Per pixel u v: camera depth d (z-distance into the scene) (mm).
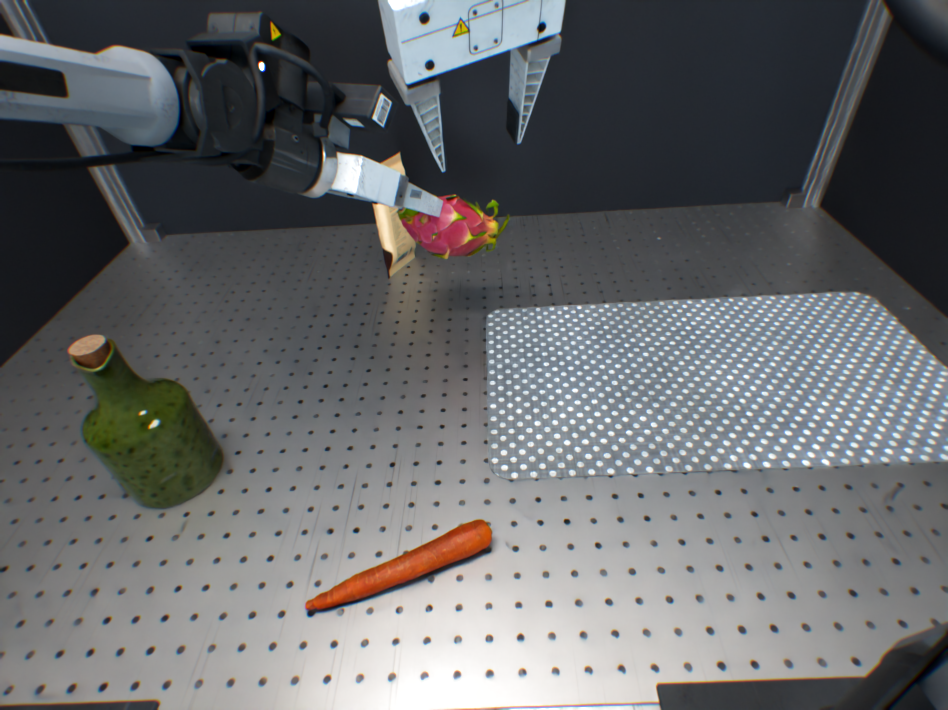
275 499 528
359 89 452
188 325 767
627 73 827
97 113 282
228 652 419
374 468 551
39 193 787
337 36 788
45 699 400
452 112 861
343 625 431
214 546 491
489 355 679
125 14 766
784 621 416
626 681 389
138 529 510
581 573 454
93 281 879
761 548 463
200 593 457
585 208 975
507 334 710
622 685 387
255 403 635
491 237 641
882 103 785
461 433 582
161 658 418
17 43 245
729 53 810
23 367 712
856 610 419
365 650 415
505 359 671
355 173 458
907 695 212
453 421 596
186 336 747
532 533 485
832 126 857
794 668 390
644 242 884
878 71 790
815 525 477
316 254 910
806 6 771
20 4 737
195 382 670
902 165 753
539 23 330
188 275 878
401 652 413
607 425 578
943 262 692
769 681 345
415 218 597
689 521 486
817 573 443
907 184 746
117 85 289
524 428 581
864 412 574
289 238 961
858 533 469
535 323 726
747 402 594
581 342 689
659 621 420
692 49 806
